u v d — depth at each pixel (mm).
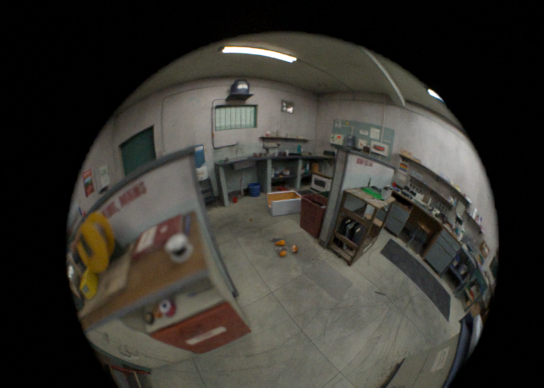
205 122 1441
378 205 934
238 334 743
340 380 593
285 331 924
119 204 242
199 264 307
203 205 543
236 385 565
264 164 2389
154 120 734
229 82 976
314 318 1005
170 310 365
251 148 2327
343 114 1873
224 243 1635
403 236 1953
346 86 1090
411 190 1541
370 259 1503
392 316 931
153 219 409
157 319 343
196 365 615
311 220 1676
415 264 1421
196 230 412
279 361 744
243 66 602
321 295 1165
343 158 920
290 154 2534
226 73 711
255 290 1188
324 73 809
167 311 348
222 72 637
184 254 322
